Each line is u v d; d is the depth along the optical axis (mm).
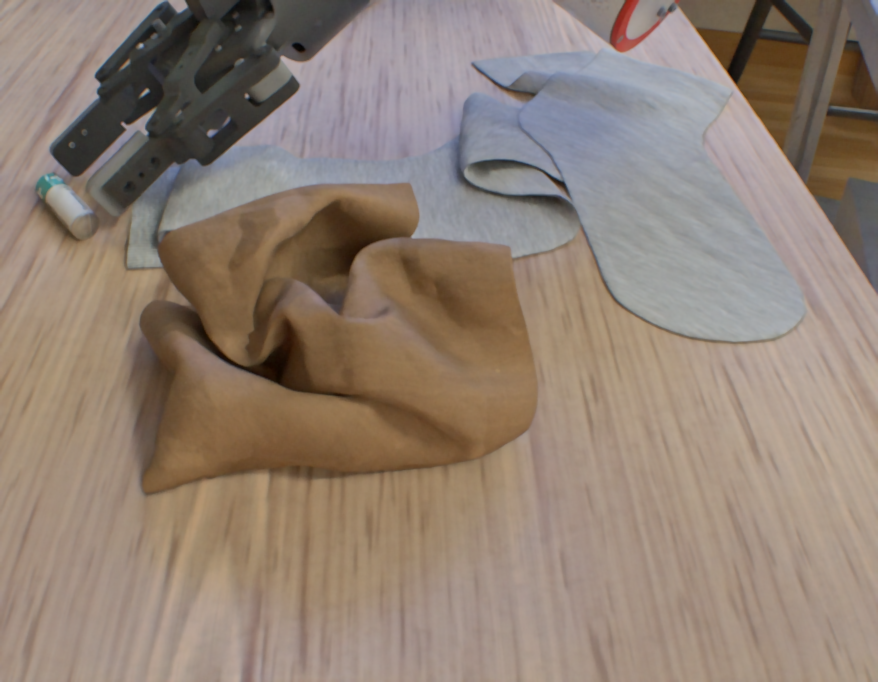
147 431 377
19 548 326
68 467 358
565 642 314
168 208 485
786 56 2178
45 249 472
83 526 337
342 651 306
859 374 441
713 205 553
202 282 368
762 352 448
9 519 335
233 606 316
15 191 514
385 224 400
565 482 373
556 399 411
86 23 720
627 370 430
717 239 522
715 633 320
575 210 517
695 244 516
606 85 652
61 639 299
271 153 541
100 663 293
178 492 354
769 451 395
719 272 496
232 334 369
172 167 541
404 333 344
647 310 464
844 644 318
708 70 731
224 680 293
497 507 360
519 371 376
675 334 454
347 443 346
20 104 601
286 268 399
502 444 372
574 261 497
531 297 469
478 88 663
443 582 331
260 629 310
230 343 367
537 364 429
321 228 404
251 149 547
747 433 403
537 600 327
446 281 364
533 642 314
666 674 306
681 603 330
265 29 478
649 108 644
